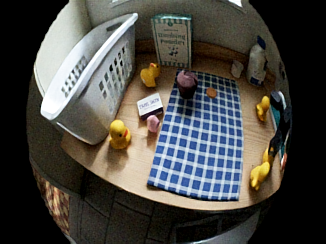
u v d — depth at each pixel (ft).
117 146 1.295
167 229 3.090
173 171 1.166
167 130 1.387
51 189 3.904
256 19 0.760
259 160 0.979
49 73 1.130
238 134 1.195
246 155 1.068
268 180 0.785
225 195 0.934
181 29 1.376
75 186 3.667
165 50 1.725
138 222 3.318
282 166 0.601
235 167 1.039
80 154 1.423
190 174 1.123
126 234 3.088
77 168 3.920
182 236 2.867
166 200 1.050
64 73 1.372
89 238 2.778
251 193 0.837
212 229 2.741
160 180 1.127
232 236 0.804
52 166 2.487
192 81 1.321
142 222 3.308
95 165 1.320
